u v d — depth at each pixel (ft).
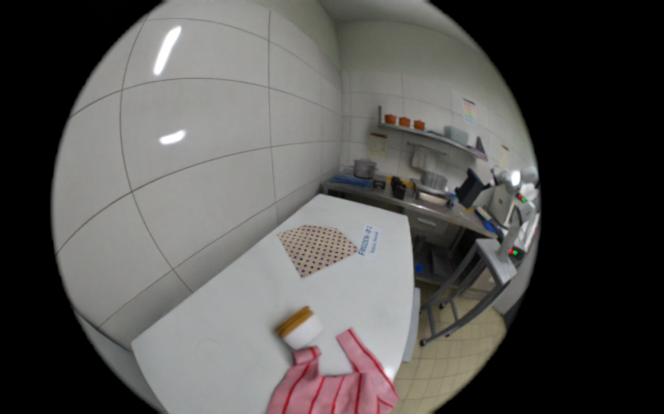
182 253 1.265
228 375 0.455
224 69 0.994
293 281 1.327
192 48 0.530
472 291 1.523
